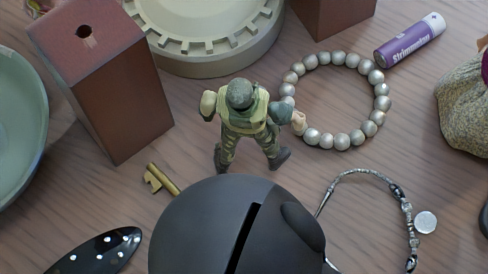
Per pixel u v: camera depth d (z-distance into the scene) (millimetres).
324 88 428
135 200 404
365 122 407
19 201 408
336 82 429
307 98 425
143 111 385
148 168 407
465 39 437
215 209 216
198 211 217
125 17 337
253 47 420
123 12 338
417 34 424
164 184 402
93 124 360
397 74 429
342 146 402
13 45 455
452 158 404
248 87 318
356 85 427
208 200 219
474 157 403
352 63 425
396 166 404
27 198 408
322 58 427
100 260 378
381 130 414
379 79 419
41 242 396
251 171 407
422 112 417
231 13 412
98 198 406
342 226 390
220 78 435
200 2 415
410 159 405
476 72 376
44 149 394
